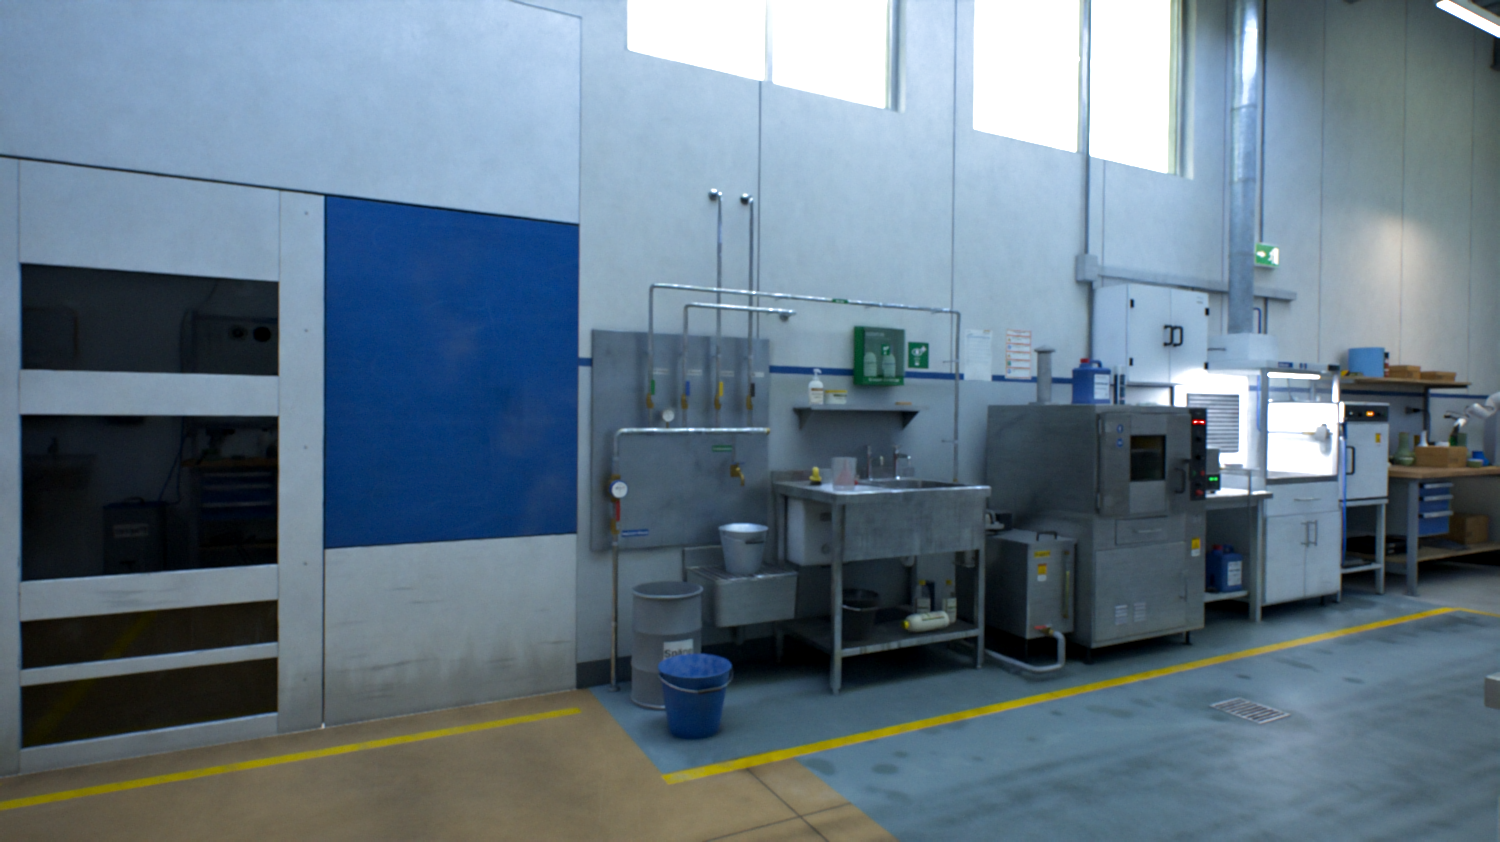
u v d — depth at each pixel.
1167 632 4.188
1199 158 5.534
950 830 2.381
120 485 3.286
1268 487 4.888
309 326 3.053
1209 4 5.559
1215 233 5.629
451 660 3.310
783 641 4.045
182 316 3.375
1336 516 5.218
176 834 2.314
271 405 2.999
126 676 3.305
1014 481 4.377
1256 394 5.883
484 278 3.348
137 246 2.805
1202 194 5.555
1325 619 4.926
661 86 3.697
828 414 4.149
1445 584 6.012
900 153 4.340
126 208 2.789
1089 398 4.608
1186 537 4.250
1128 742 3.037
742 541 3.584
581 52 3.521
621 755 2.876
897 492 3.616
